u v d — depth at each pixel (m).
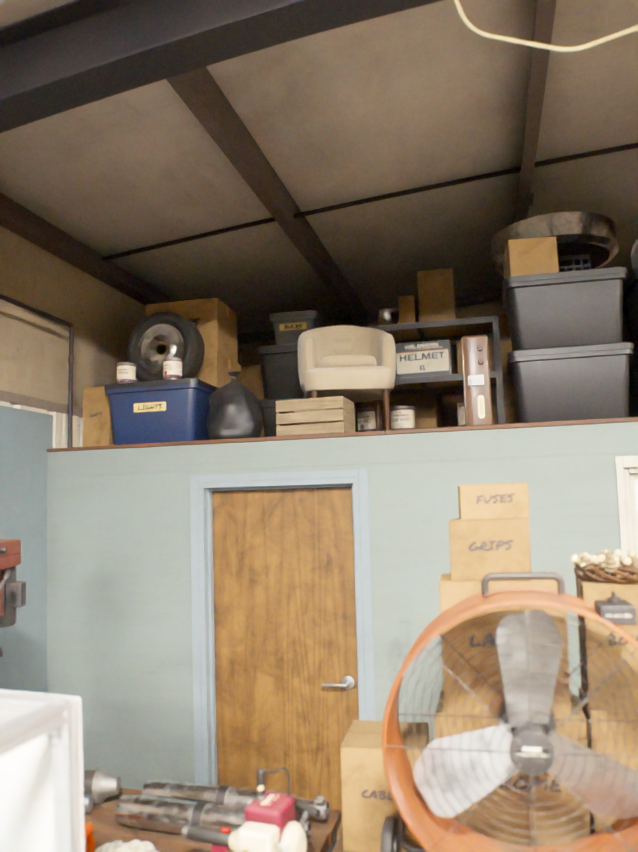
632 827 1.482
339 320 6.465
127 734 3.384
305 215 3.967
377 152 3.411
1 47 2.185
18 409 3.446
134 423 3.746
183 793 2.016
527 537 1.773
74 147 3.154
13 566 2.376
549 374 3.166
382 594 3.130
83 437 3.960
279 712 3.269
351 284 5.634
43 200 3.616
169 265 4.672
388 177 3.714
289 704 3.261
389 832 1.627
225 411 3.553
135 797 1.954
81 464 3.604
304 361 3.804
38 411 3.612
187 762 3.288
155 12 2.037
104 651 3.462
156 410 3.718
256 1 1.948
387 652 3.097
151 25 2.035
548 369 3.168
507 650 1.518
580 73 2.958
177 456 3.464
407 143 3.353
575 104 3.210
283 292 5.482
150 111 2.953
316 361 4.191
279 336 4.676
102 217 3.854
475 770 1.525
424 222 4.434
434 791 1.543
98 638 3.478
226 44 1.971
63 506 3.607
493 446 3.069
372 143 3.318
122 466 3.539
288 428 3.357
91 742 3.431
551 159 3.601
